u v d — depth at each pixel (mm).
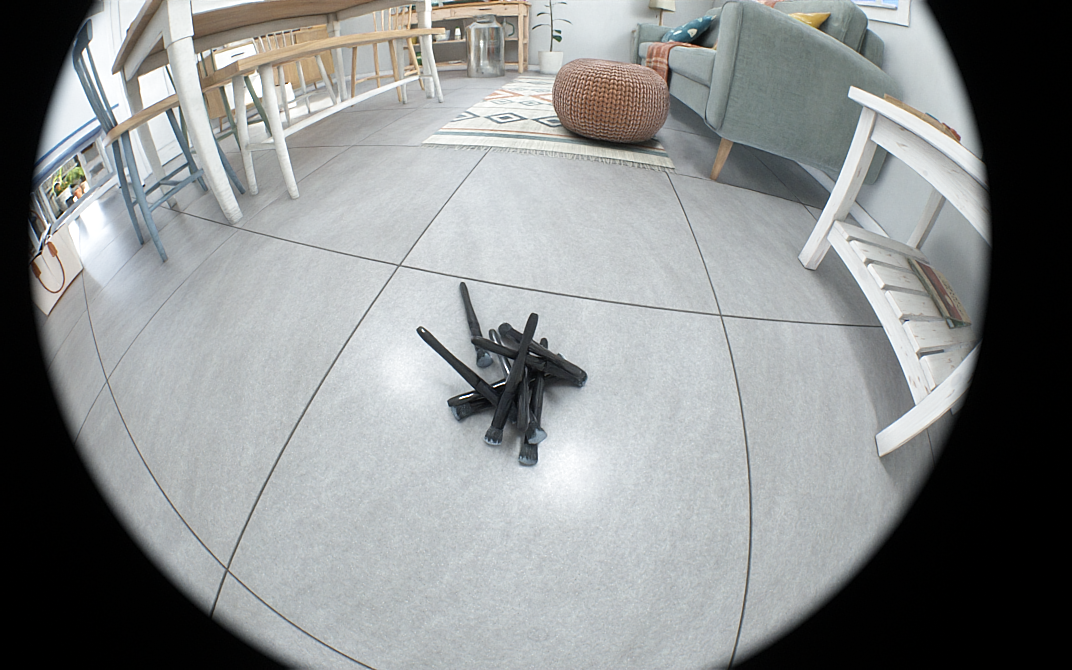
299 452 270
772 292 479
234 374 337
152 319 376
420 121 1344
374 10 1481
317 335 421
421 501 249
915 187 392
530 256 579
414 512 237
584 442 309
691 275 530
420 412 339
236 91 624
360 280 524
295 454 266
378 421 323
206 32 704
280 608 92
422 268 552
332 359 390
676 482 252
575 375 303
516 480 275
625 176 863
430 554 199
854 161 355
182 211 782
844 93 486
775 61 544
